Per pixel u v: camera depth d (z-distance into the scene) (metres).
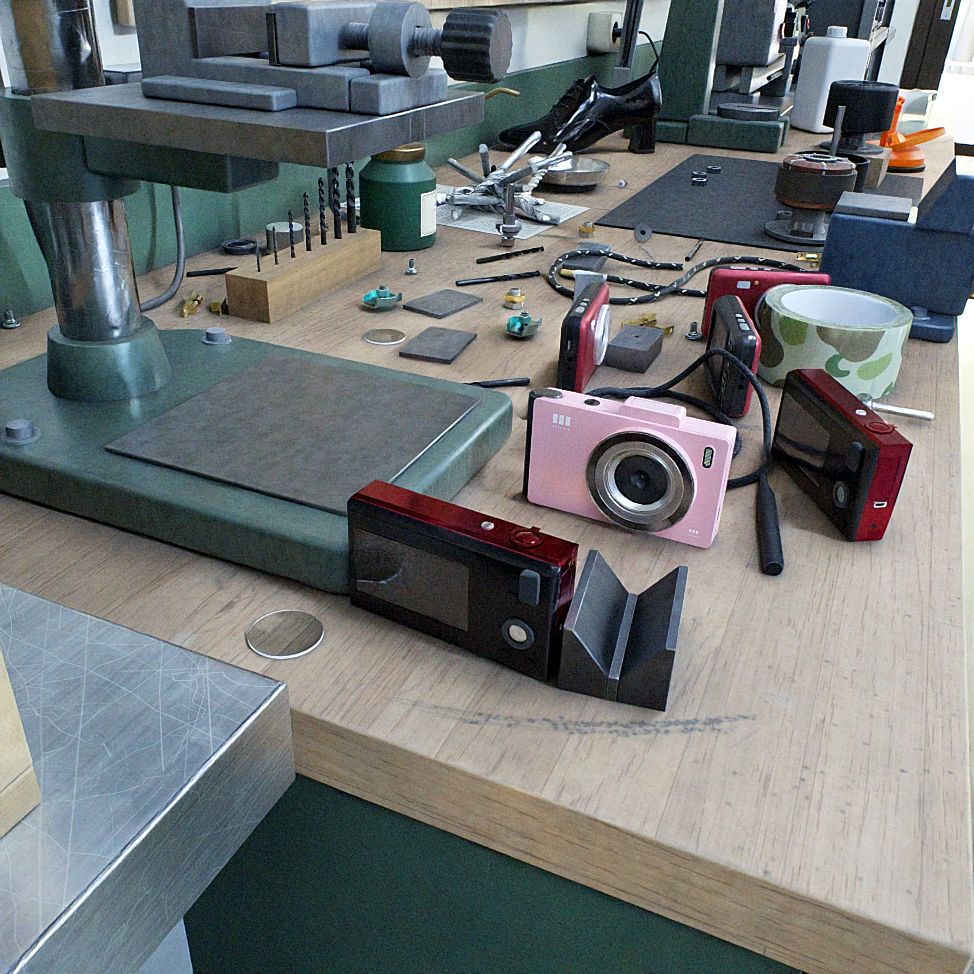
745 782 0.341
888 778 0.345
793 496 0.528
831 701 0.380
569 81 1.736
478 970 0.408
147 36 0.416
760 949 0.320
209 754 0.237
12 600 0.289
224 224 0.926
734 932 0.322
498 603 0.375
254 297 0.736
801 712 0.374
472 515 0.387
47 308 0.751
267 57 0.445
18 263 0.715
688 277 0.876
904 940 0.293
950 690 0.389
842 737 0.363
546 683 0.383
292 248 0.779
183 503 0.445
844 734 0.364
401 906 0.410
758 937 0.318
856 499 0.474
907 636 0.420
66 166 0.477
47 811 0.220
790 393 0.539
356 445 0.496
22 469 0.480
